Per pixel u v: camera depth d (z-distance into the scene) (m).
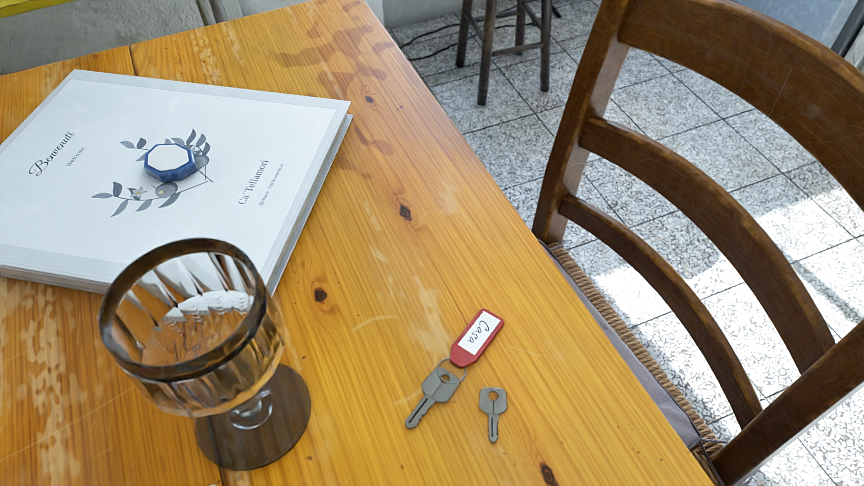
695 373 1.271
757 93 0.548
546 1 1.658
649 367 0.780
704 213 0.637
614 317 0.830
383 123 0.610
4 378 0.438
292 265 0.498
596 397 0.420
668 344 1.316
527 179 1.644
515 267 0.492
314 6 0.755
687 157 1.685
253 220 0.505
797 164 1.658
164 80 0.631
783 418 0.575
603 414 0.412
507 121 1.800
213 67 0.677
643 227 1.527
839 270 1.431
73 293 0.485
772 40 0.524
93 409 0.422
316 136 0.570
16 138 0.577
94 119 0.593
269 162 0.549
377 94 0.640
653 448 0.397
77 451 0.403
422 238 0.514
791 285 0.558
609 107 1.829
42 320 0.469
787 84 0.522
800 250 1.471
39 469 0.396
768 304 0.587
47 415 0.420
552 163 0.805
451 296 0.476
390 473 0.390
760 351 1.300
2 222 0.509
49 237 0.497
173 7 1.409
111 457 0.400
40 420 0.418
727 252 0.622
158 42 0.711
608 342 0.447
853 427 1.191
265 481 0.388
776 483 1.127
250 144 0.565
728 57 0.564
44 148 0.567
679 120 1.785
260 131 0.576
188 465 0.396
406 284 0.484
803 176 1.628
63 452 0.403
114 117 0.594
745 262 0.603
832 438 1.178
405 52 2.037
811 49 0.498
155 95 0.615
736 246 0.610
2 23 1.298
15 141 0.575
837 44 1.683
